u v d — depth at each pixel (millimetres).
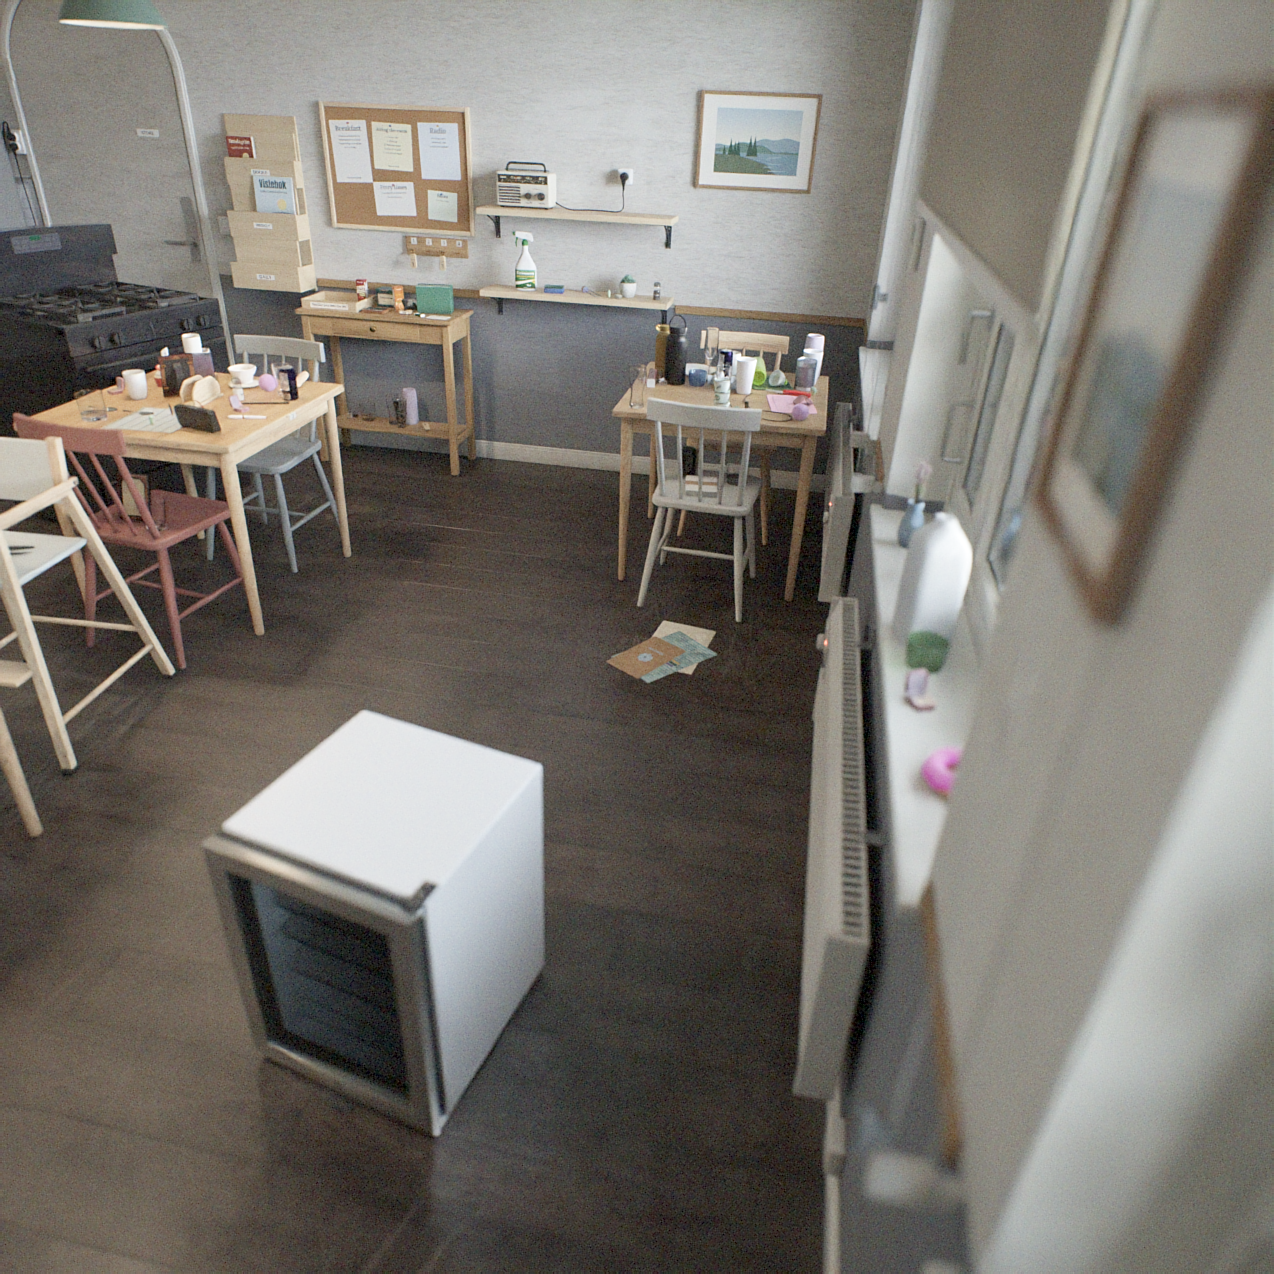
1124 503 612
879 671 2030
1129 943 580
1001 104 1179
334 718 2947
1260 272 512
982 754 1000
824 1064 1588
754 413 3161
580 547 4150
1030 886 775
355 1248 1596
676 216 4310
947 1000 1012
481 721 2961
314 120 4480
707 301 4517
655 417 3254
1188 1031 605
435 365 4959
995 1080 801
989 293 1055
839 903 1509
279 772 2704
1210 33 630
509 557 4033
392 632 3433
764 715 3046
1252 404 501
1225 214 516
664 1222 1650
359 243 4724
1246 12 576
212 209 4794
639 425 3532
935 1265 831
